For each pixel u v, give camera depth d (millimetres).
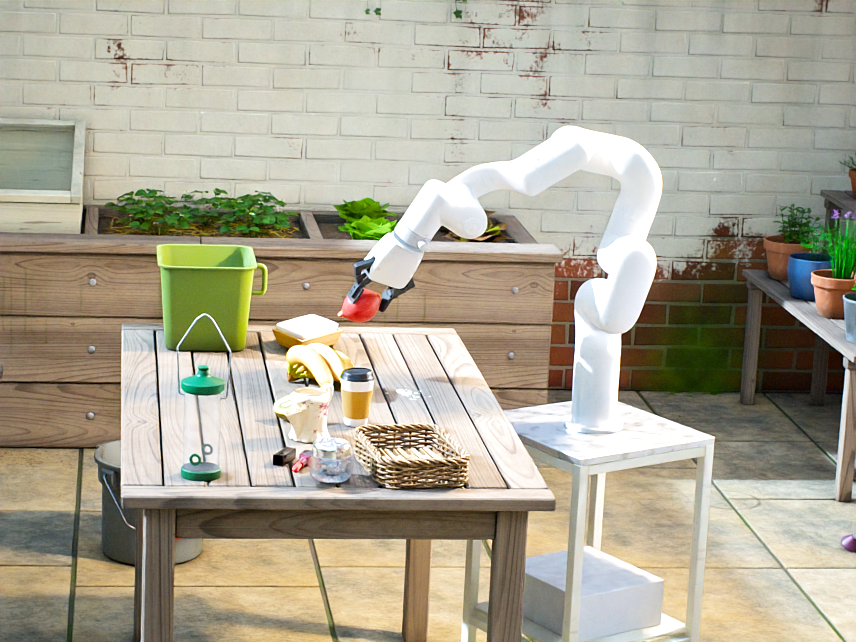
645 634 4905
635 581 4925
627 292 4730
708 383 7835
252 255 5102
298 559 5955
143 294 6754
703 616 5678
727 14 7560
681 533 6314
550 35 7506
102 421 6824
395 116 7503
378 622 5534
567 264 7682
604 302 4732
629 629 4915
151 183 7450
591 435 4833
